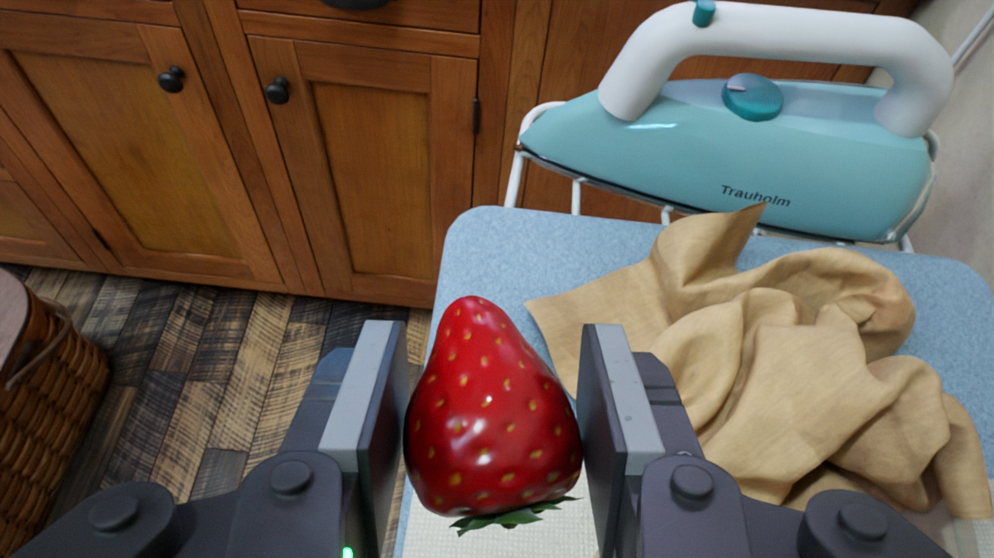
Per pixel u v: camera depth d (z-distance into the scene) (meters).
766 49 0.381
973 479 0.283
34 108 0.900
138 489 0.076
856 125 0.426
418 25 0.735
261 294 1.392
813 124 0.423
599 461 0.098
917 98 0.400
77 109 0.906
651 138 0.437
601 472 0.096
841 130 0.422
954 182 0.580
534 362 0.113
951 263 0.441
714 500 0.076
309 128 0.890
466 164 0.924
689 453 0.090
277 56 0.789
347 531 0.080
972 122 0.564
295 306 1.382
